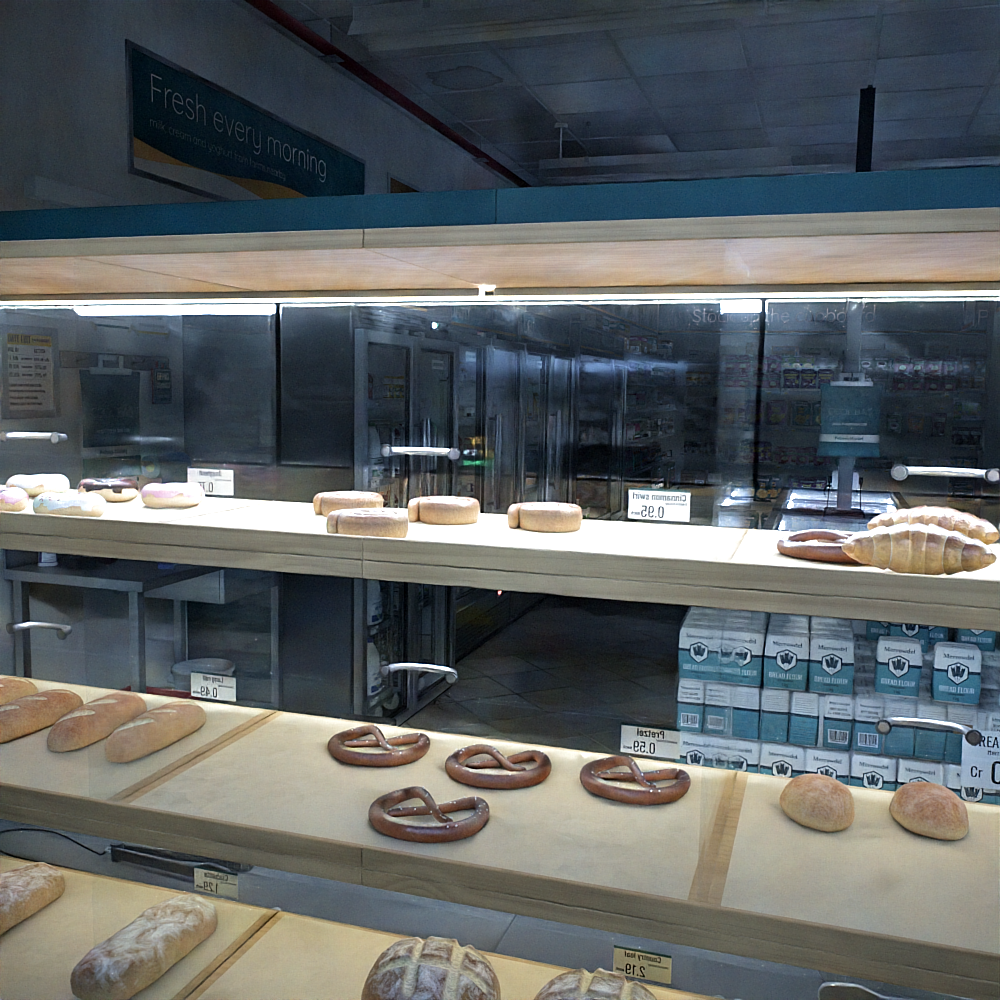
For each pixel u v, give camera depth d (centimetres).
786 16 442.4
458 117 619.1
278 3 438.7
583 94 564.4
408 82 549.3
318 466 402.1
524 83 548.0
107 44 366.5
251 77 456.3
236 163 446.4
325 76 521.0
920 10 434.1
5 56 322.4
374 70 529.0
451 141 676.8
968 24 447.7
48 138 341.7
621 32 465.9
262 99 465.8
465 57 505.3
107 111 368.4
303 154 501.5
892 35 463.1
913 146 561.9
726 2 345.6
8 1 322.4
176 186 407.0
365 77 495.0
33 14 332.6
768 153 585.9
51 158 343.5
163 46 396.5
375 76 503.5
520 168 757.3
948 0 421.3
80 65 354.2
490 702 489.7
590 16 360.1
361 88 560.4
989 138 549.9
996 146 546.9
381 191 591.8
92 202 356.1
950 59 494.8
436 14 369.1
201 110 420.1
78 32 352.4
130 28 377.8
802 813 120.1
